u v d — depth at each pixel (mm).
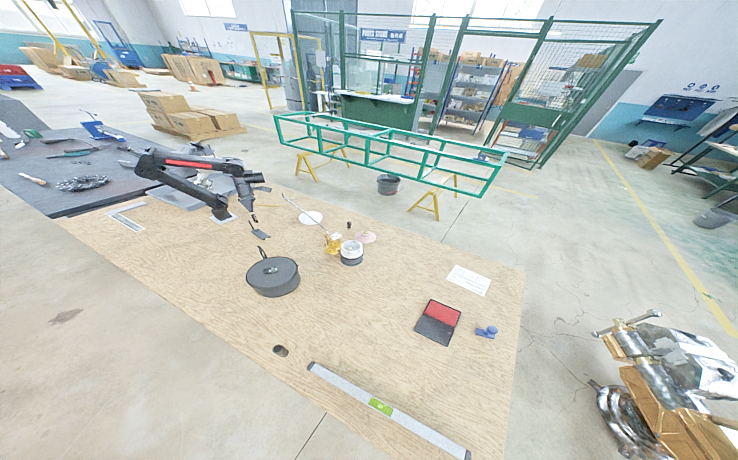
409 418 484
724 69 5020
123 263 798
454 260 954
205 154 1497
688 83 5370
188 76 8766
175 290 729
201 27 10481
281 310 704
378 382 569
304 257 895
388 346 643
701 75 5211
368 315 716
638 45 2721
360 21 7493
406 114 4594
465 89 5404
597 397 1199
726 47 4825
